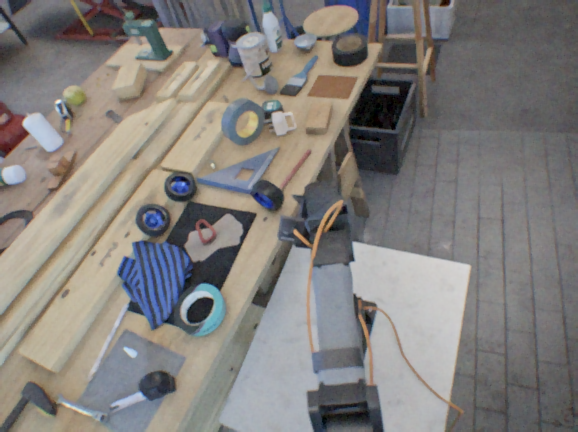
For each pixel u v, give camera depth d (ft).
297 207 3.404
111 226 3.588
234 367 4.041
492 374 4.615
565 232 5.442
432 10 8.276
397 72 8.299
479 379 4.615
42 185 4.498
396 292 2.924
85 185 3.739
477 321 5.011
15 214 4.278
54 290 3.350
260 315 4.322
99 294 3.160
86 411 2.676
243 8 6.784
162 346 2.861
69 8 15.101
